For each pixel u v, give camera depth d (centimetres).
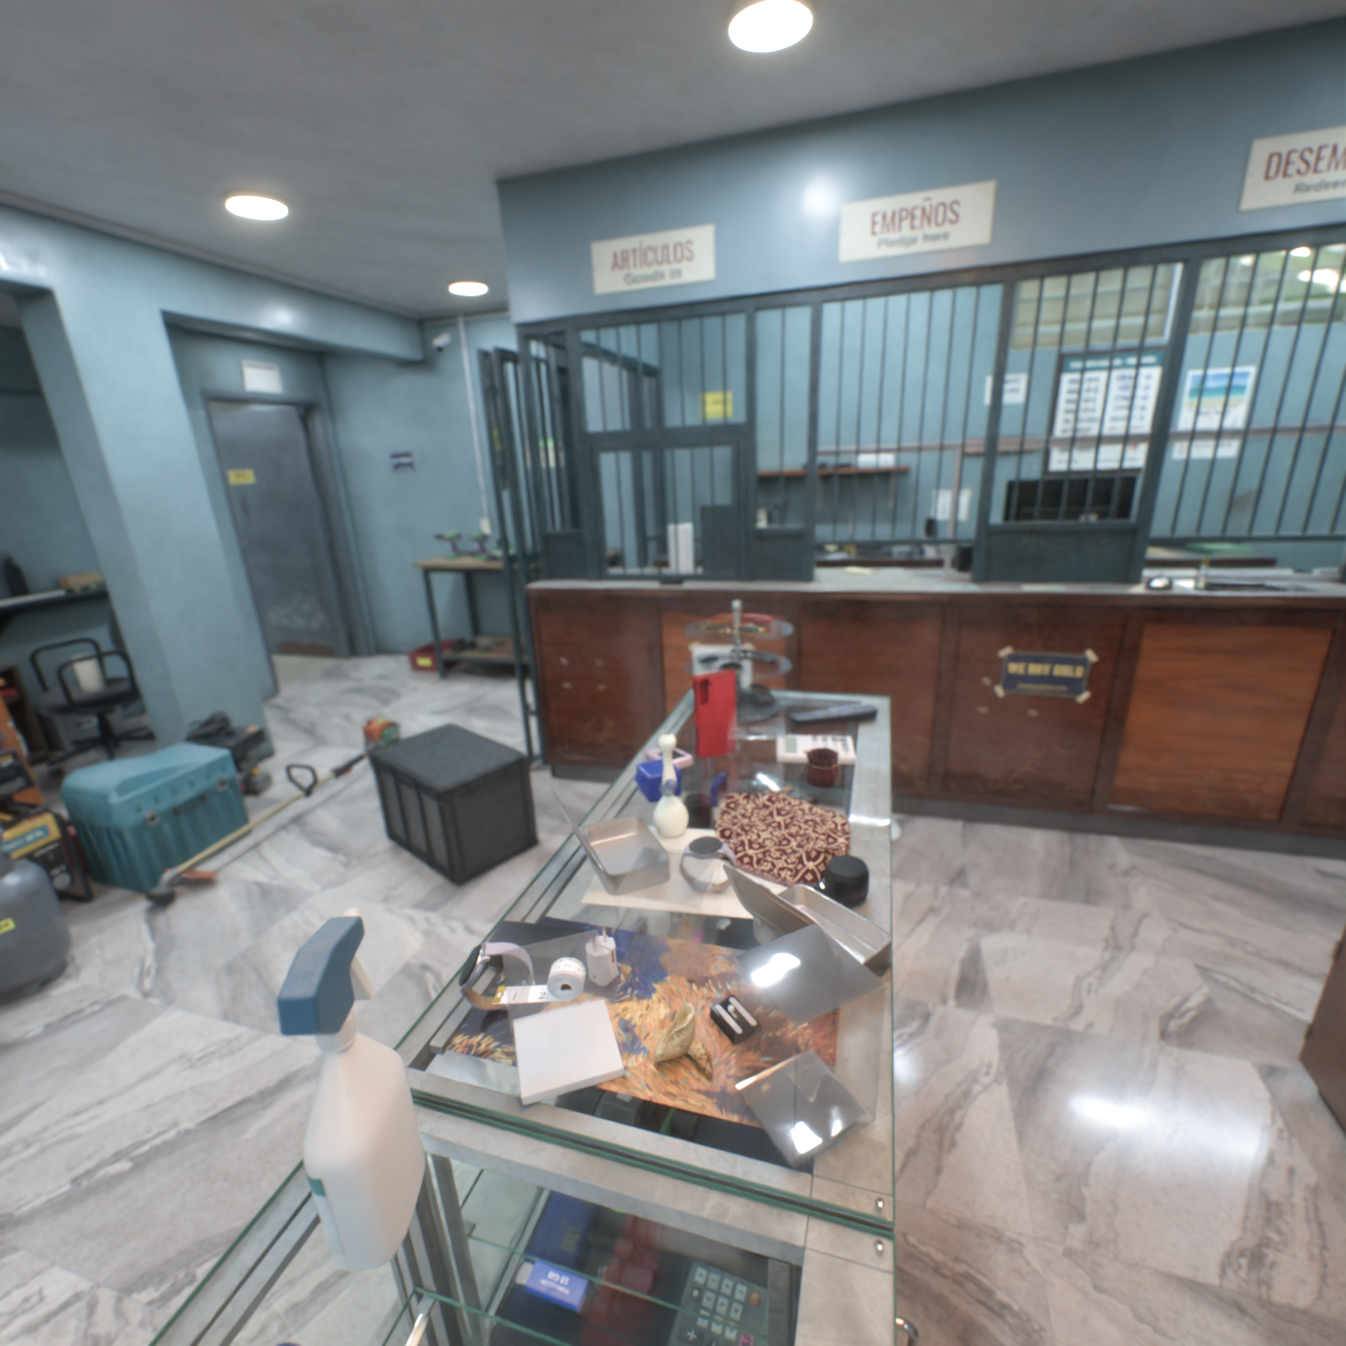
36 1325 129.2
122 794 253.4
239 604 461.3
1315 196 200.4
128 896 263.1
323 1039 47.3
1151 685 246.9
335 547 560.9
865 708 150.6
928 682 270.7
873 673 276.2
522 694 340.7
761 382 432.2
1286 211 203.7
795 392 428.2
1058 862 256.1
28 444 400.6
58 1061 188.6
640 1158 58.7
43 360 288.3
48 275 272.5
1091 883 243.0
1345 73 190.9
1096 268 222.9
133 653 332.9
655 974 78.3
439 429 510.2
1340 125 194.5
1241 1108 159.5
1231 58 196.5
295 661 589.6
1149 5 178.3
